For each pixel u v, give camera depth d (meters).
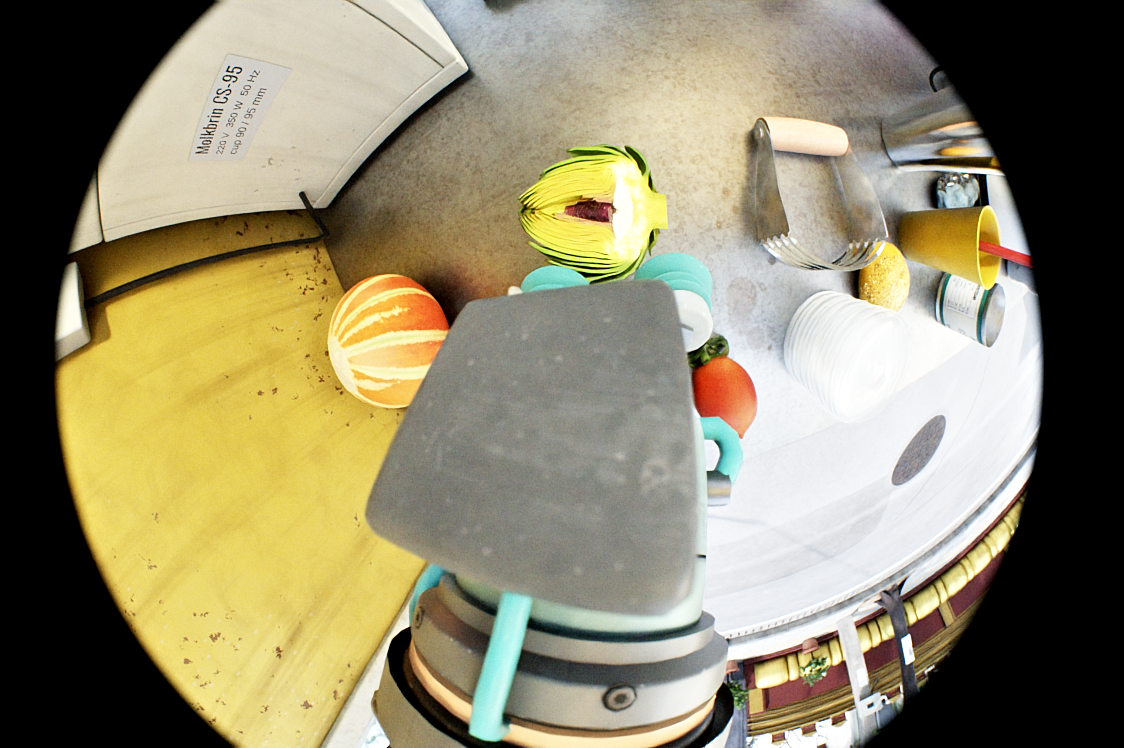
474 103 0.177
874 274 0.129
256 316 0.179
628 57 0.134
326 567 0.167
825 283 0.169
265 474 0.153
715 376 0.188
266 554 0.123
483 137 0.191
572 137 0.179
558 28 0.129
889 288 0.120
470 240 0.235
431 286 0.263
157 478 0.059
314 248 0.256
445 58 0.129
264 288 0.190
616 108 0.160
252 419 0.157
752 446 0.253
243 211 0.139
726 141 0.149
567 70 0.150
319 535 0.177
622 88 0.150
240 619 0.069
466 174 0.209
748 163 0.152
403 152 0.207
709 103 0.137
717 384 0.185
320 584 0.152
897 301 0.120
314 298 0.249
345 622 0.150
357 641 0.147
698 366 0.212
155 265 0.071
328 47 0.064
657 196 0.166
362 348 0.182
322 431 0.223
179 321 0.100
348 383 0.197
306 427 0.208
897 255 0.108
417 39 0.097
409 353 0.197
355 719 0.079
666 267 0.089
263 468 0.154
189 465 0.090
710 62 0.117
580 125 0.173
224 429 0.129
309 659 0.097
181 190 0.060
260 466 0.152
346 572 0.182
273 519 0.144
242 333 0.162
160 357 0.080
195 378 0.112
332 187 0.214
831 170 0.124
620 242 0.172
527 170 0.198
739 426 0.178
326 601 0.147
